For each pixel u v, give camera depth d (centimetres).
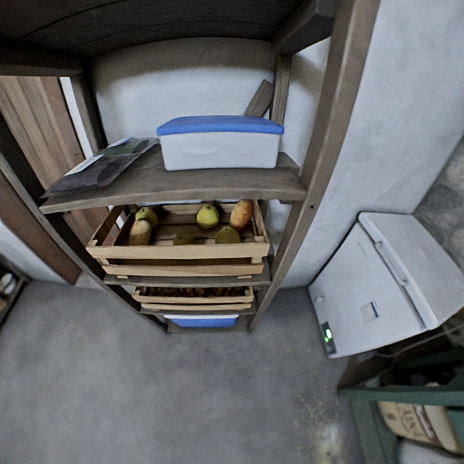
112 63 24.8
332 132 17.7
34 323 76.5
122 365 76.9
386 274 52.9
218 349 94.0
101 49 19.3
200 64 30.2
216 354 91.5
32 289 96.8
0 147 10.9
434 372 44.4
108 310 102.8
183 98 36.5
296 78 33.7
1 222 51.0
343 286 81.8
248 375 82.5
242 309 67.5
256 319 76.8
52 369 59.0
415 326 35.3
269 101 37.6
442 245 55.9
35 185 19.1
